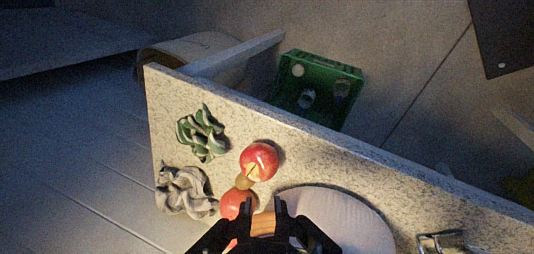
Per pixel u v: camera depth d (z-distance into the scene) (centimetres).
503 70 91.5
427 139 117.4
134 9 141.7
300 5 107.1
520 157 106.2
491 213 34.8
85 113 98.2
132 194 73.5
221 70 65.6
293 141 41.4
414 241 43.1
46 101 98.5
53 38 114.1
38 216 61.9
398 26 97.7
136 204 71.1
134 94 118.0
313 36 112.0
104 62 137.3
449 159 118.5
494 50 89.5
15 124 84.8
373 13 98.5
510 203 43.0
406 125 117.6
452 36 92.9
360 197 42.4
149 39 134.5
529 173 104.5
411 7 92.9
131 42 124.7
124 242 61.8
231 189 50.6
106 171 77.9
